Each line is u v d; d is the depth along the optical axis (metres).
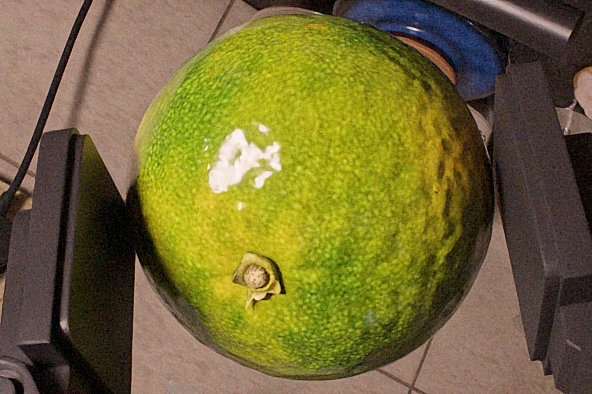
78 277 0.134
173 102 0.149
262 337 0.148
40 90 0.683
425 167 0.140
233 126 0.140
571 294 0.122
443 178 0.142
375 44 0.148
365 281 0.141
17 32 0.678
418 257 0.142
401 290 0.143
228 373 0.730
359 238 0.138
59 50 0.693
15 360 0.126
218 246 0.142
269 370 0.158
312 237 0.138
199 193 0.142
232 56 0.147
